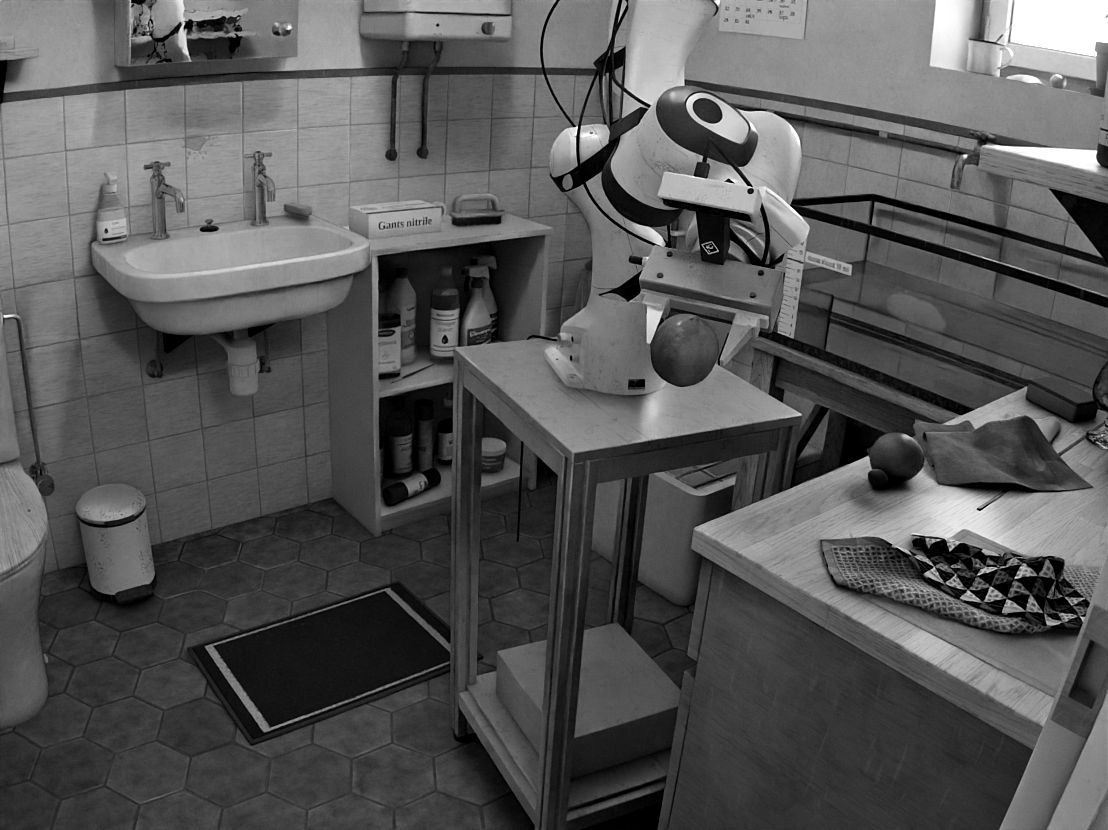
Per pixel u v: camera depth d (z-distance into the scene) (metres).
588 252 3.154
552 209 3.001
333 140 2.461
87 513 2.153
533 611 2.366
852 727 0.923
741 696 1.046
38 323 2.119
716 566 1.040
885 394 1.866
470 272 2.650
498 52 2.689
